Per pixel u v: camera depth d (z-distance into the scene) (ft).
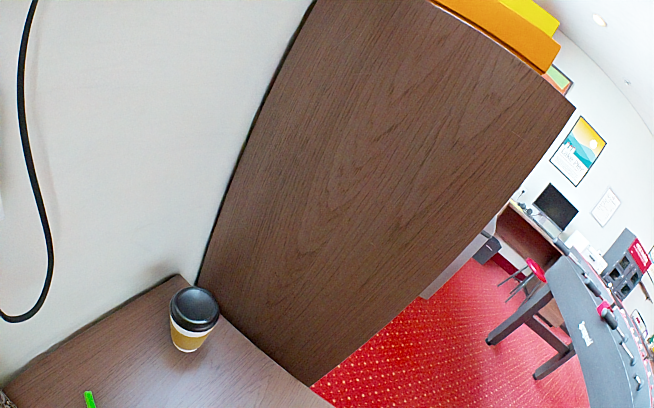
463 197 0.977
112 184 0.766
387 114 0.998
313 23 0.988
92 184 0.687
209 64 0.816
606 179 7.663
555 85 7.634
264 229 1.397
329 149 1.132
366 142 1.063
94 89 0.518
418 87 0.923
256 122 1.231
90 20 0.378
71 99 0.470
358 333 1.365
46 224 0.451
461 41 0.810
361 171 1.107
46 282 0.500
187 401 0.982
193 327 0.981
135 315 1.146
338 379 3.382
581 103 7.387
